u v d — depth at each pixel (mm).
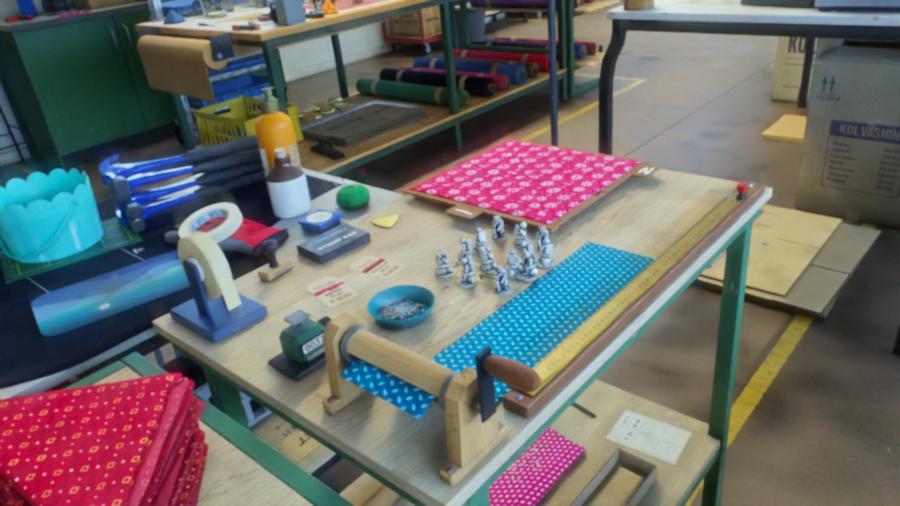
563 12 4434
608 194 1248
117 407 683
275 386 828
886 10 1739
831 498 1570
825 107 2660
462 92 3945
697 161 3494
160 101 4706
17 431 664
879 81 2502
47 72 4145
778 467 1665
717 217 1080
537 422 740
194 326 945
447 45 3691
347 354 743
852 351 2030
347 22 3145
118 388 710
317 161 3360
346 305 983
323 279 1059
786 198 3005
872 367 1958
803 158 2792
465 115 3937
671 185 1257
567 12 4561
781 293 2260
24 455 631
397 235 1177
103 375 919
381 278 1045
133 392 701
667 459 1377
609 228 1123
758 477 1643
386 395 689
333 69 6445
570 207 1160
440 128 3801
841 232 2612
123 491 576
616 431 1460
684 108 4315
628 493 1293
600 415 1510
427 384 667
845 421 1780
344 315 763
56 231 1287
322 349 859
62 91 4232
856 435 1734
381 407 774
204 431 799
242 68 4328
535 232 1136
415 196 1318
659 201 1199
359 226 1226
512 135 4161
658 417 1487
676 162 3509
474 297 969
